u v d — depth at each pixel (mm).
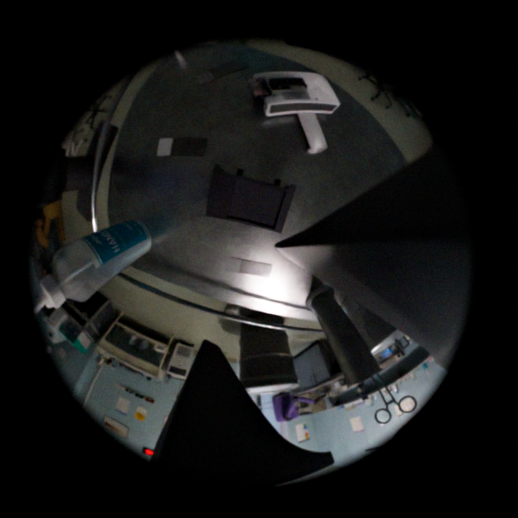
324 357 1686
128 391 838
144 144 103
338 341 146
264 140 120
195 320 1589
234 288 227
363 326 188
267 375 836
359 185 143
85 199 110
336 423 944
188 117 96
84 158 61
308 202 160
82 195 104
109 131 67
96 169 75
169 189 142
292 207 164
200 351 60
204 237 180
